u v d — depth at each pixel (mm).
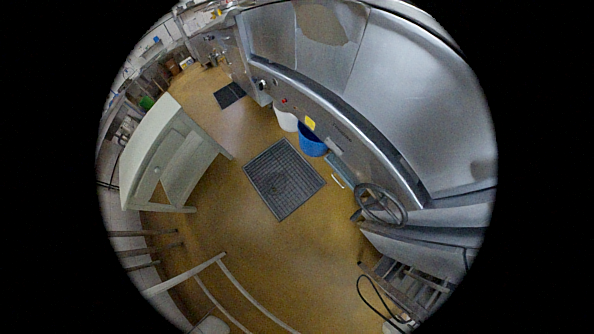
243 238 704
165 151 355
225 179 852
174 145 392
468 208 73
